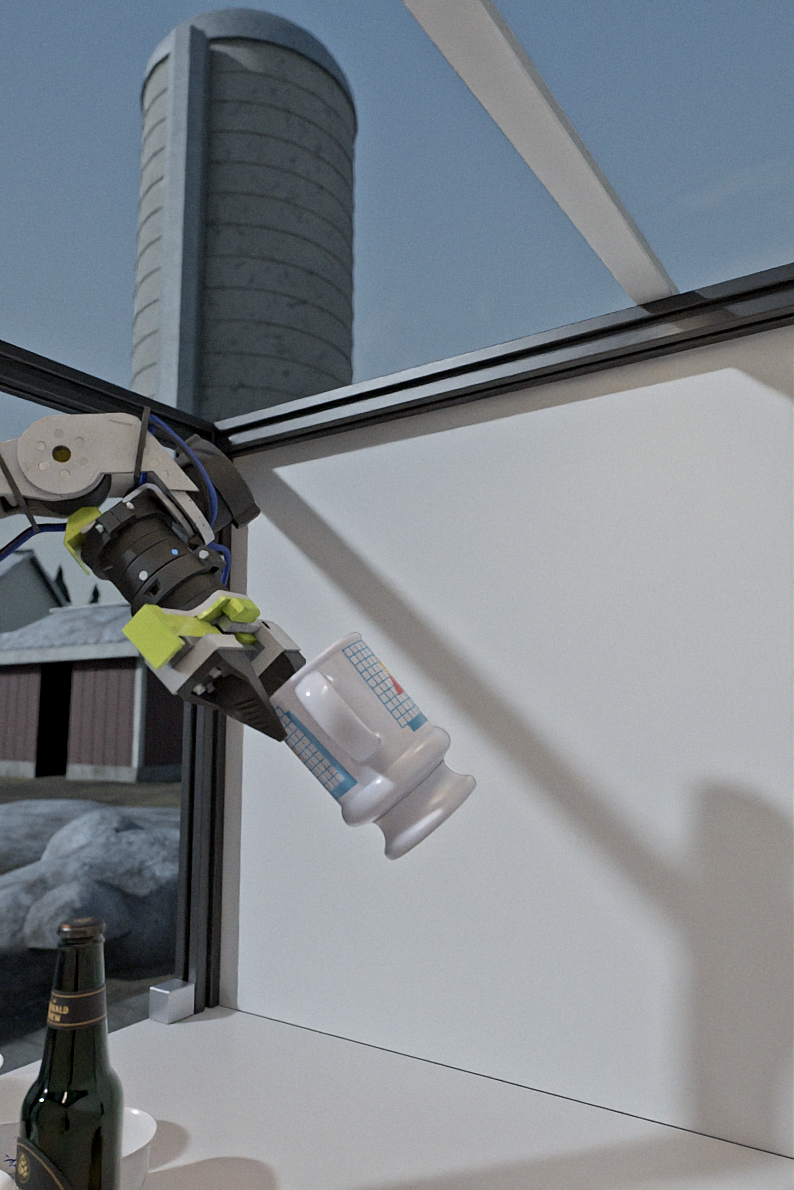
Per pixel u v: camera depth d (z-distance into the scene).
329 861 0.957
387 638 0.949
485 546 0.892
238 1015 0.989
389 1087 0.797
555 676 0.830
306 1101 0.769
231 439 1.075
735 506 0.753
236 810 1.046
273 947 0.987
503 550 0.879
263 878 1.008
